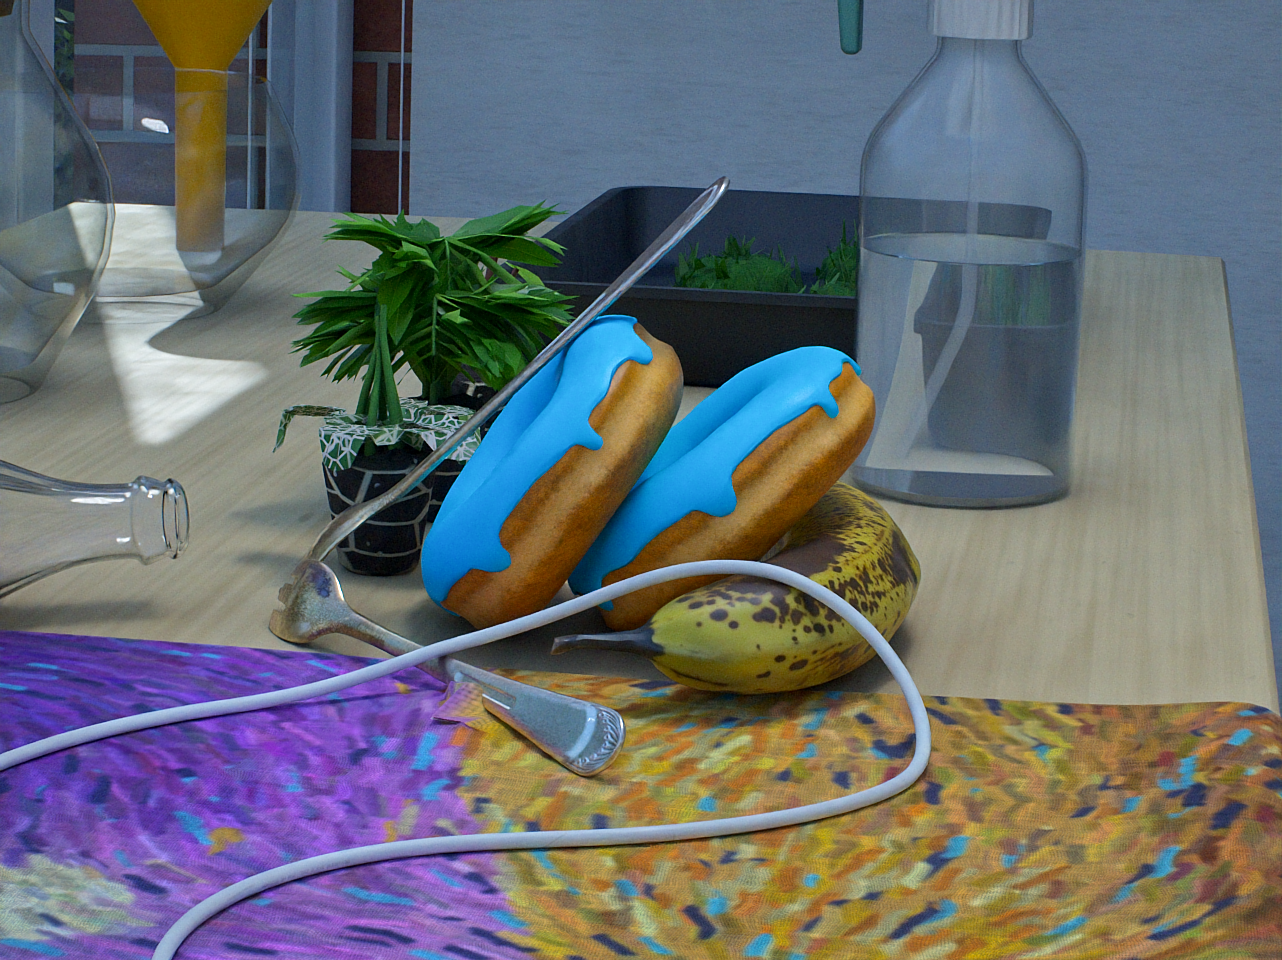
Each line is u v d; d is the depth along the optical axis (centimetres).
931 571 94.7
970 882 67.4
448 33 261.8
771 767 75.1
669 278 146.7
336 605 84.0
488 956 62.4
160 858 67.2
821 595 79.1
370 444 91.5
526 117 262.4
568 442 81.0
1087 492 105.9
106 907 64.1
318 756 74.8
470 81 262.4
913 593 84.4
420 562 93.9
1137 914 65.3
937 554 96.8
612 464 81.4
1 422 112.2
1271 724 79.1
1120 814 71.9
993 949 63.5
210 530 97.1
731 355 121.3
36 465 105.4
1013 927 64.8
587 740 74.2
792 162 260.0
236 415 114.5
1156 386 125.4
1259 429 259.0
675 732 77.6
